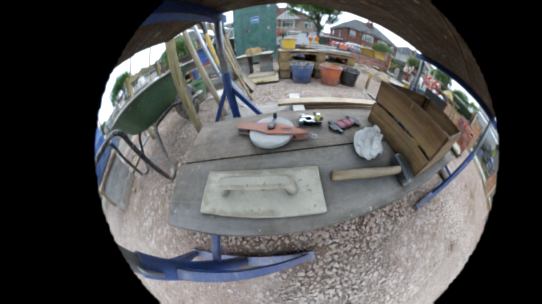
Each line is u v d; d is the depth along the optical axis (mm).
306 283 301
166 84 418
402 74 3032
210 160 344
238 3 154
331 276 318
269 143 359
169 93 493
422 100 434
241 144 385
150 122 378
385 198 267
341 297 235
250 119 477
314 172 308
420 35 129
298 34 4183
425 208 442
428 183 556
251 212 238
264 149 372
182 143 777
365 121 490
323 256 380
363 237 418
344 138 411
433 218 378
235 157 356
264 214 238
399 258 300
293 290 278
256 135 382
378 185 293
